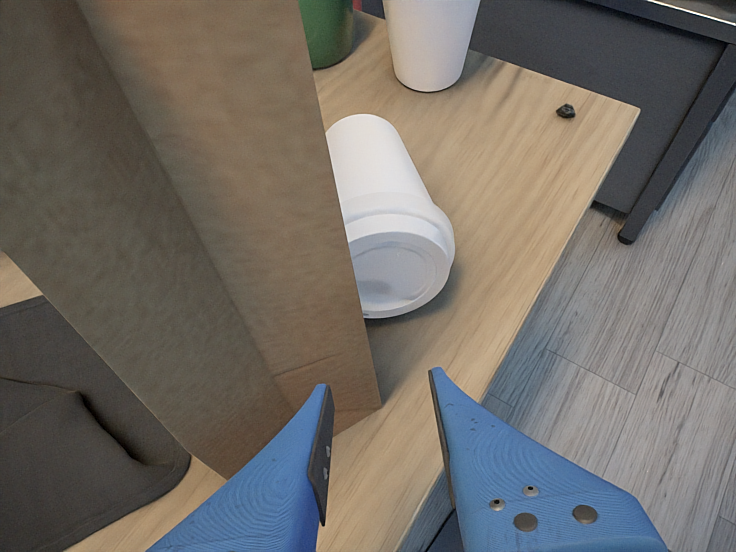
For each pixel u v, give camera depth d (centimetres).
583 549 10.0
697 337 113.8
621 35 92.1
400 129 44.8
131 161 13.7
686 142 98.7
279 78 12.8
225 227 17.1
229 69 12.5
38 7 10.3
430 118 45.3
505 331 35.1
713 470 100.4
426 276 32.4
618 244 126.4
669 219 129.3
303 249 18.4
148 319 16.4
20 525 29.9
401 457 31.4
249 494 12.9
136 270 15.0
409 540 97.0
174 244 16.3
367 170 32.3
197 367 19.9
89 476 29.9
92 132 12.2
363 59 49.5
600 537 10.0
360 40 50.9
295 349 23.5
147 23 11.6
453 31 41.2
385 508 30.1
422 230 29.8
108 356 15.6
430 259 31.2
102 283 14.1
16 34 9.9
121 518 30.5
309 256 18.7
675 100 95.4
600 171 41.5
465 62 48.6
